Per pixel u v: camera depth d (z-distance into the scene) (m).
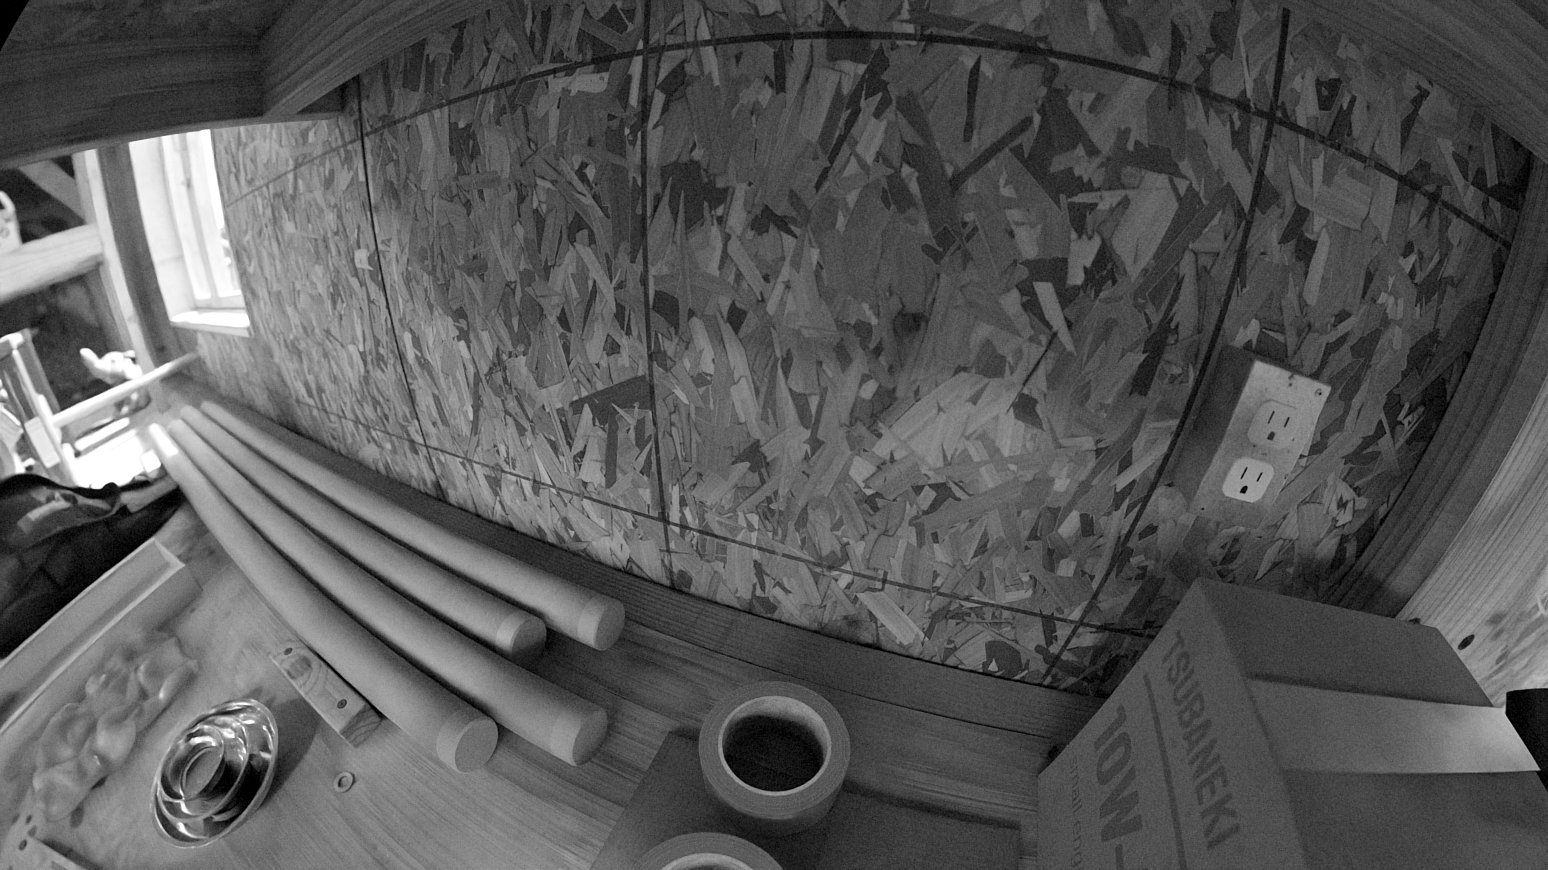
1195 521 0.302
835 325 0.323
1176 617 0.222
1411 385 0.191
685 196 0.305
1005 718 0.394
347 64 0.219
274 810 0.219
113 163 0.650
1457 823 0.069
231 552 0.395
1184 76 0.176
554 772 0.320
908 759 0.359
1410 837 0.075
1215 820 0.137
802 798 0.281
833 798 0.303
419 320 0.449
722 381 0.372
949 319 0.297
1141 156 0.209
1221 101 0.174
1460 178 0.118
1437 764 0.092
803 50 0.236
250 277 0.556
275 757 0.232
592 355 0.398
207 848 0.167
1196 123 0.187
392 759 0.293
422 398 0.513
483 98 0.300
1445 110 0.105
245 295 0.592
